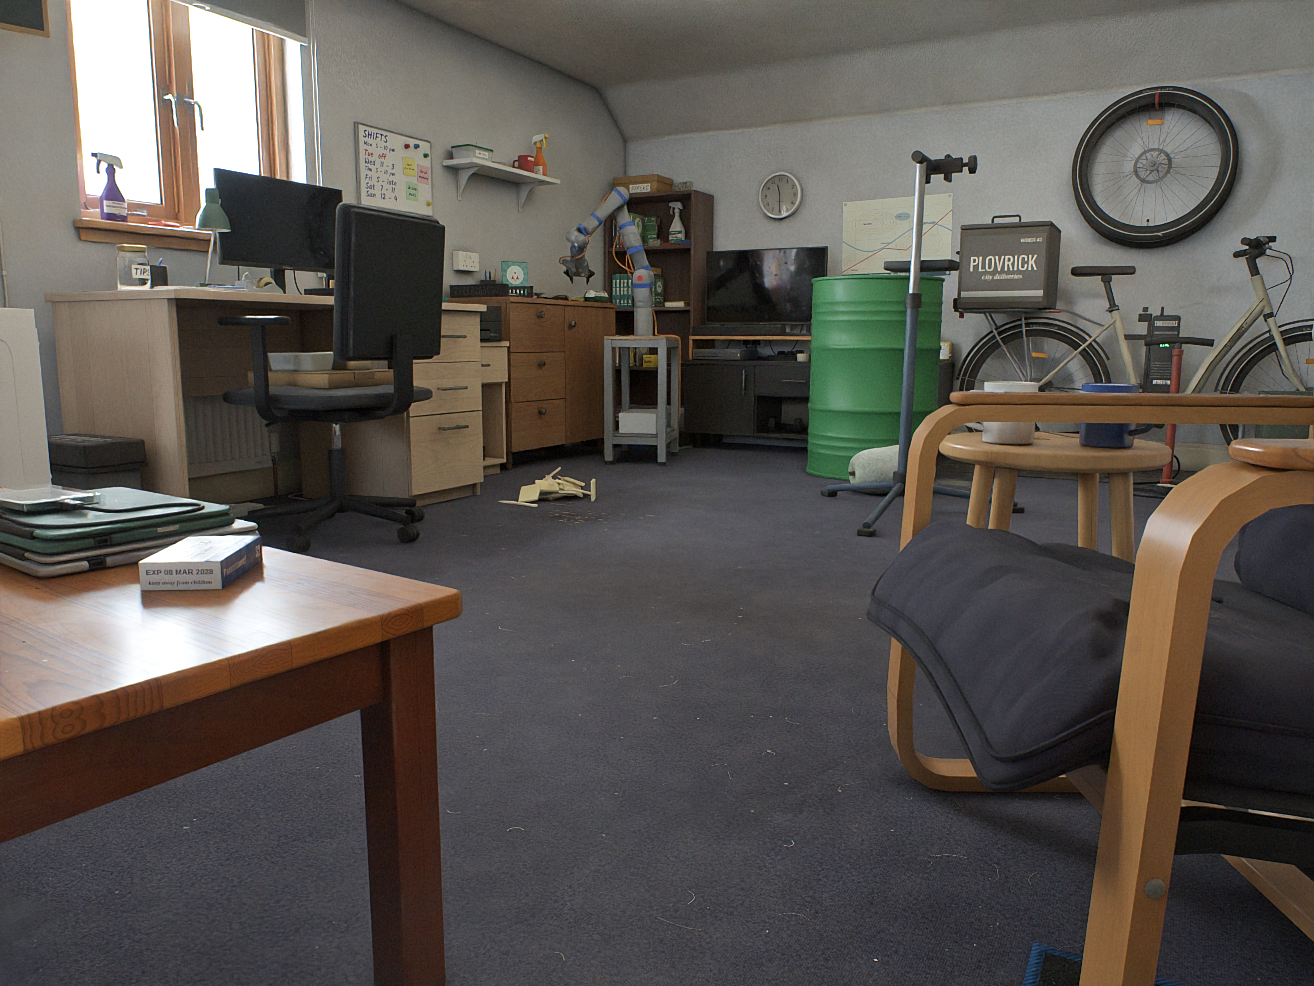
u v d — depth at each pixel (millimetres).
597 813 1226
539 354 4492
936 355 4181
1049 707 702
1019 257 4268
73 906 1014
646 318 4704
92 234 2988
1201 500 601
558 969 920
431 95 4279
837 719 1535
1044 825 1199
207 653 662
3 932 968
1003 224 4283
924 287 4051
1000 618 840
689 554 2714
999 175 4775
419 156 4225
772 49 4698
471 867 1098
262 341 2621
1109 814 664
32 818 588
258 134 3668
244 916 1001
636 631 1995
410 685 818
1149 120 4312
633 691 1654
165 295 2507
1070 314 4704
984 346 4561
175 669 629
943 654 891
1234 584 1197
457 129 4448
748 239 5466
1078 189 4470
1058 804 1254
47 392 2918
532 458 4810
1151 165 4294
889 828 1191
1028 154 4697
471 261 4554
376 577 876
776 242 5387
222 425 3365
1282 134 4188
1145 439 4617
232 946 951
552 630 1998
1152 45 4233
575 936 972
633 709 1573
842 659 1825
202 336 3181
